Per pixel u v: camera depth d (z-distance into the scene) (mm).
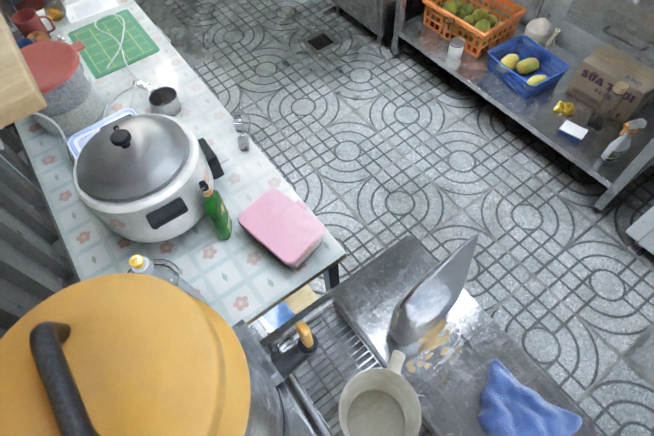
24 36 1414
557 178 1996
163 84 1303
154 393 290
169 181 861
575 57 2163
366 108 2306
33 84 363
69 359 305
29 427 282
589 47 2143
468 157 2089
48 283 857
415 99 2323
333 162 2116
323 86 2417
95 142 897
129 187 839
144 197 852
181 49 2666
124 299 331
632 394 1489
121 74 1339
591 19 1436
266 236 919
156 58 1373
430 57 2252
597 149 1840
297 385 747
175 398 290
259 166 1110
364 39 2626
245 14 2833
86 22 1502
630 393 1491
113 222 887
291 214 946
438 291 656
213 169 1023
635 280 1710
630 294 1681
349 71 2474
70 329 317
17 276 771
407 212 1937
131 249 996
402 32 2344
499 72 2076
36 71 1102
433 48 2257
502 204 1934
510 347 785
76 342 312
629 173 1647
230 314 899
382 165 2090
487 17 2243
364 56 2539
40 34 1373
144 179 844
